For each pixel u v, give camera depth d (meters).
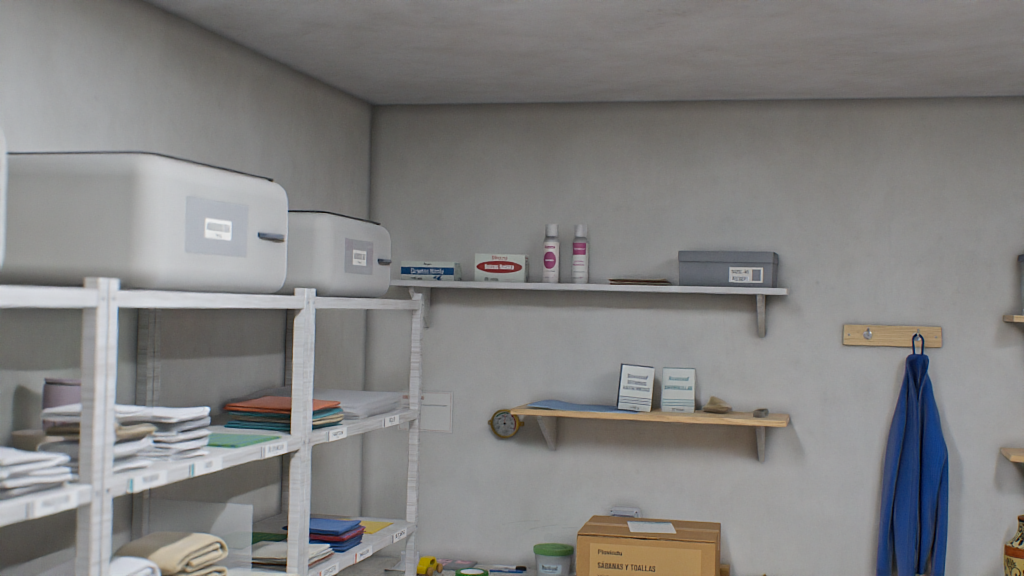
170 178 2.495
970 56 3.610
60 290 2.108
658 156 4.531
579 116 4.602
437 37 3.538
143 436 2.450
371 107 4.782
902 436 4.174
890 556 4.232
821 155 4.396
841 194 4.378
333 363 4.470
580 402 4.580
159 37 3.272
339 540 3.437
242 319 3.769
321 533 3.497
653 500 4.511
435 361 4.713
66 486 2.192
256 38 3.614
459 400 4.688
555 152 4.621
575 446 4.581
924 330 4.289
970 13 3.098
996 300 4.251
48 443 2.351
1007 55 3.583
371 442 4.767
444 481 4.696
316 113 4.275
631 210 4.550
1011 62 3.680
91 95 2.978
